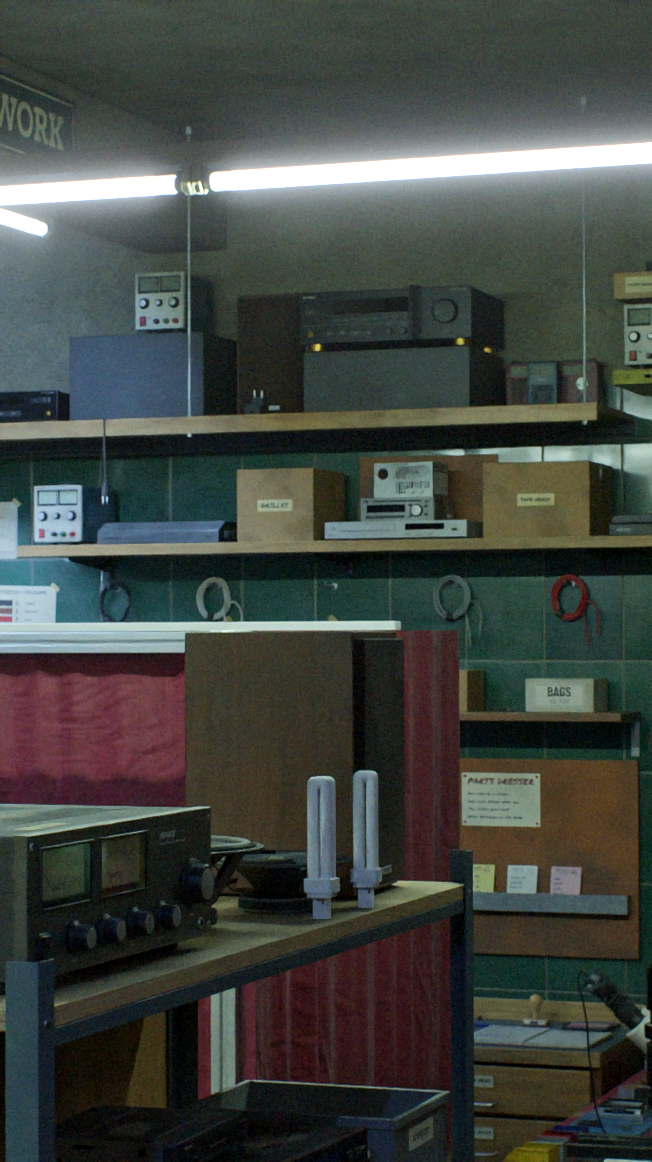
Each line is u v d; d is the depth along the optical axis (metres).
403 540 6.416
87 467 7.029
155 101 6.232
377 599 6.743
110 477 7.006
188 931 2.571
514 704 6.613
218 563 6.895
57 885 2.323
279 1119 3.115
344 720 3.101
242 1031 3.984
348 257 6.788
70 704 5.282
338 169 4.014
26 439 6.990
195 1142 2.583
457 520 6.395
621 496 6.531
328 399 6.454
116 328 7.008
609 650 6.533
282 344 6.593
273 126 6.543
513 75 5.959
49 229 6.153
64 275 7.063
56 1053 3.113
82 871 2.370
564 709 6.409
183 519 6.931
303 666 3.118
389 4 5.284
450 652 4.939
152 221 6.459
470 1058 3.285
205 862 2.613
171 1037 3.415
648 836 6.490
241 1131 2.703
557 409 6.207
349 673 3.101
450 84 6.053
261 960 2.648
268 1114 3.120
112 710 5.259
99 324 7.025
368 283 6.768
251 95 6.167
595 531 6.339
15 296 7.112
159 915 2.497
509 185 6.644
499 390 6.570
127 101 6.230
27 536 7.086
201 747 3.153
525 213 6.629
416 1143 3.147
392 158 6.752
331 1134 2.976
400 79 5.997
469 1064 3.281
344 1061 4.378
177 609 6.932
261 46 5.655
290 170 4.042
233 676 3.143
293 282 6.838
